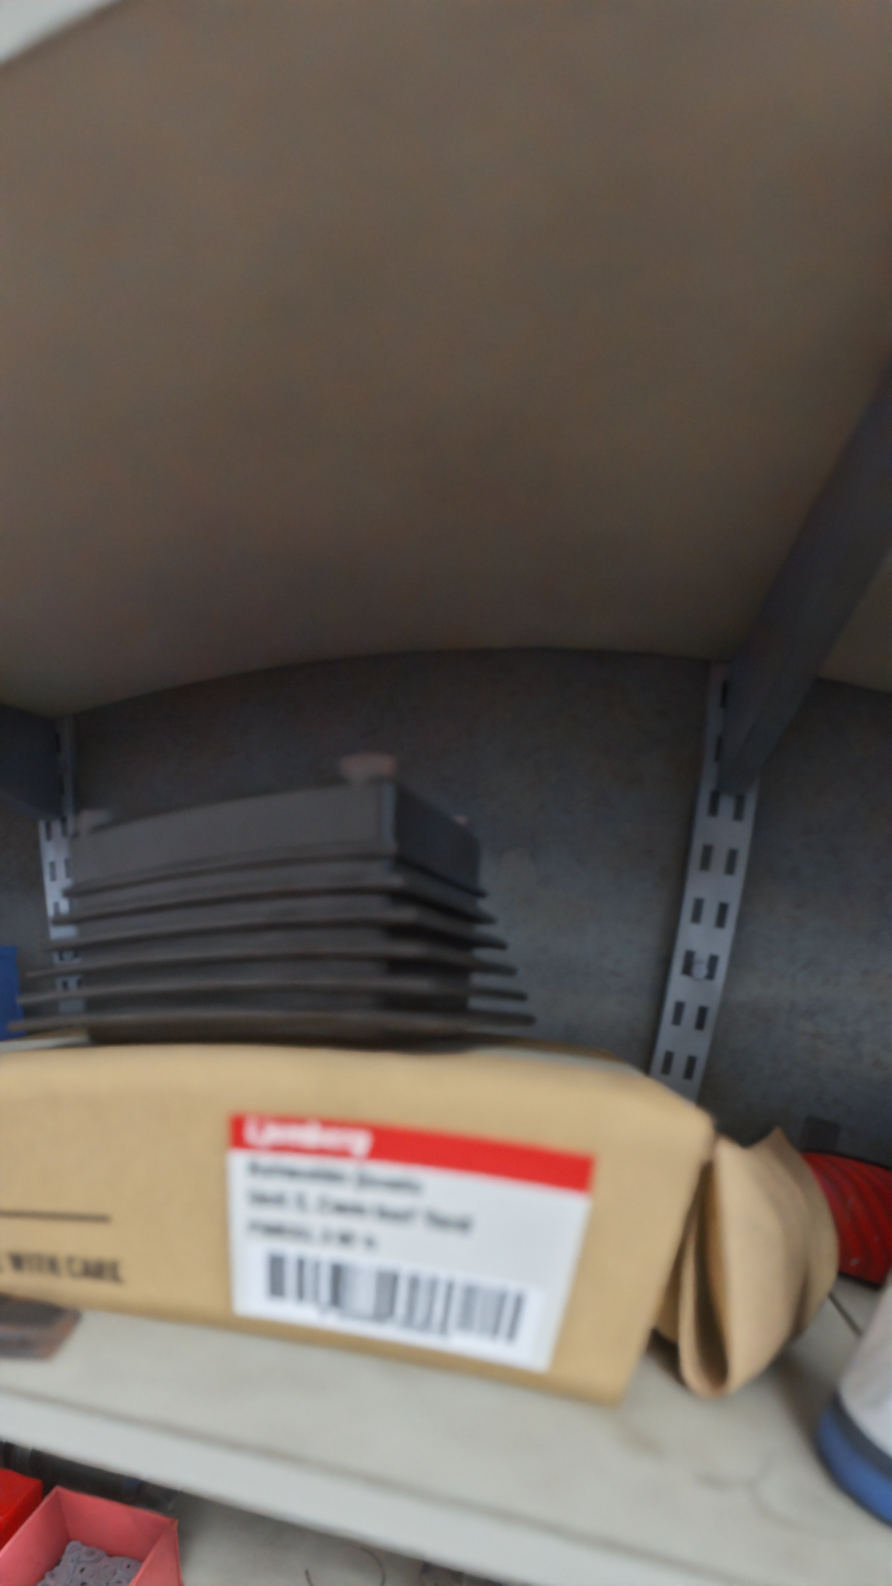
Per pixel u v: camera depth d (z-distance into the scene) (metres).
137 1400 0.170
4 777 0.244
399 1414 0.161
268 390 0.053
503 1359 0.165
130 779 0.270
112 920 0.187
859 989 0.199
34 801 0.266
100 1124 0.166
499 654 0.172
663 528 0.075
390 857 0.135
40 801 0.270
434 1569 0.477
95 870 0.177
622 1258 0.136
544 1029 0.285
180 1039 0.207
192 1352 0.187
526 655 0.168
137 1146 0.167
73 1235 0.194
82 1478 0.575
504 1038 0.251
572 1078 0.146
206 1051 0.178
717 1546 0.123
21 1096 0.169
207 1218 0.173
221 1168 0.162
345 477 0.081
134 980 0.199
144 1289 0.197
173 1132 0.161
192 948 0.172
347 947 0.148
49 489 0.083
